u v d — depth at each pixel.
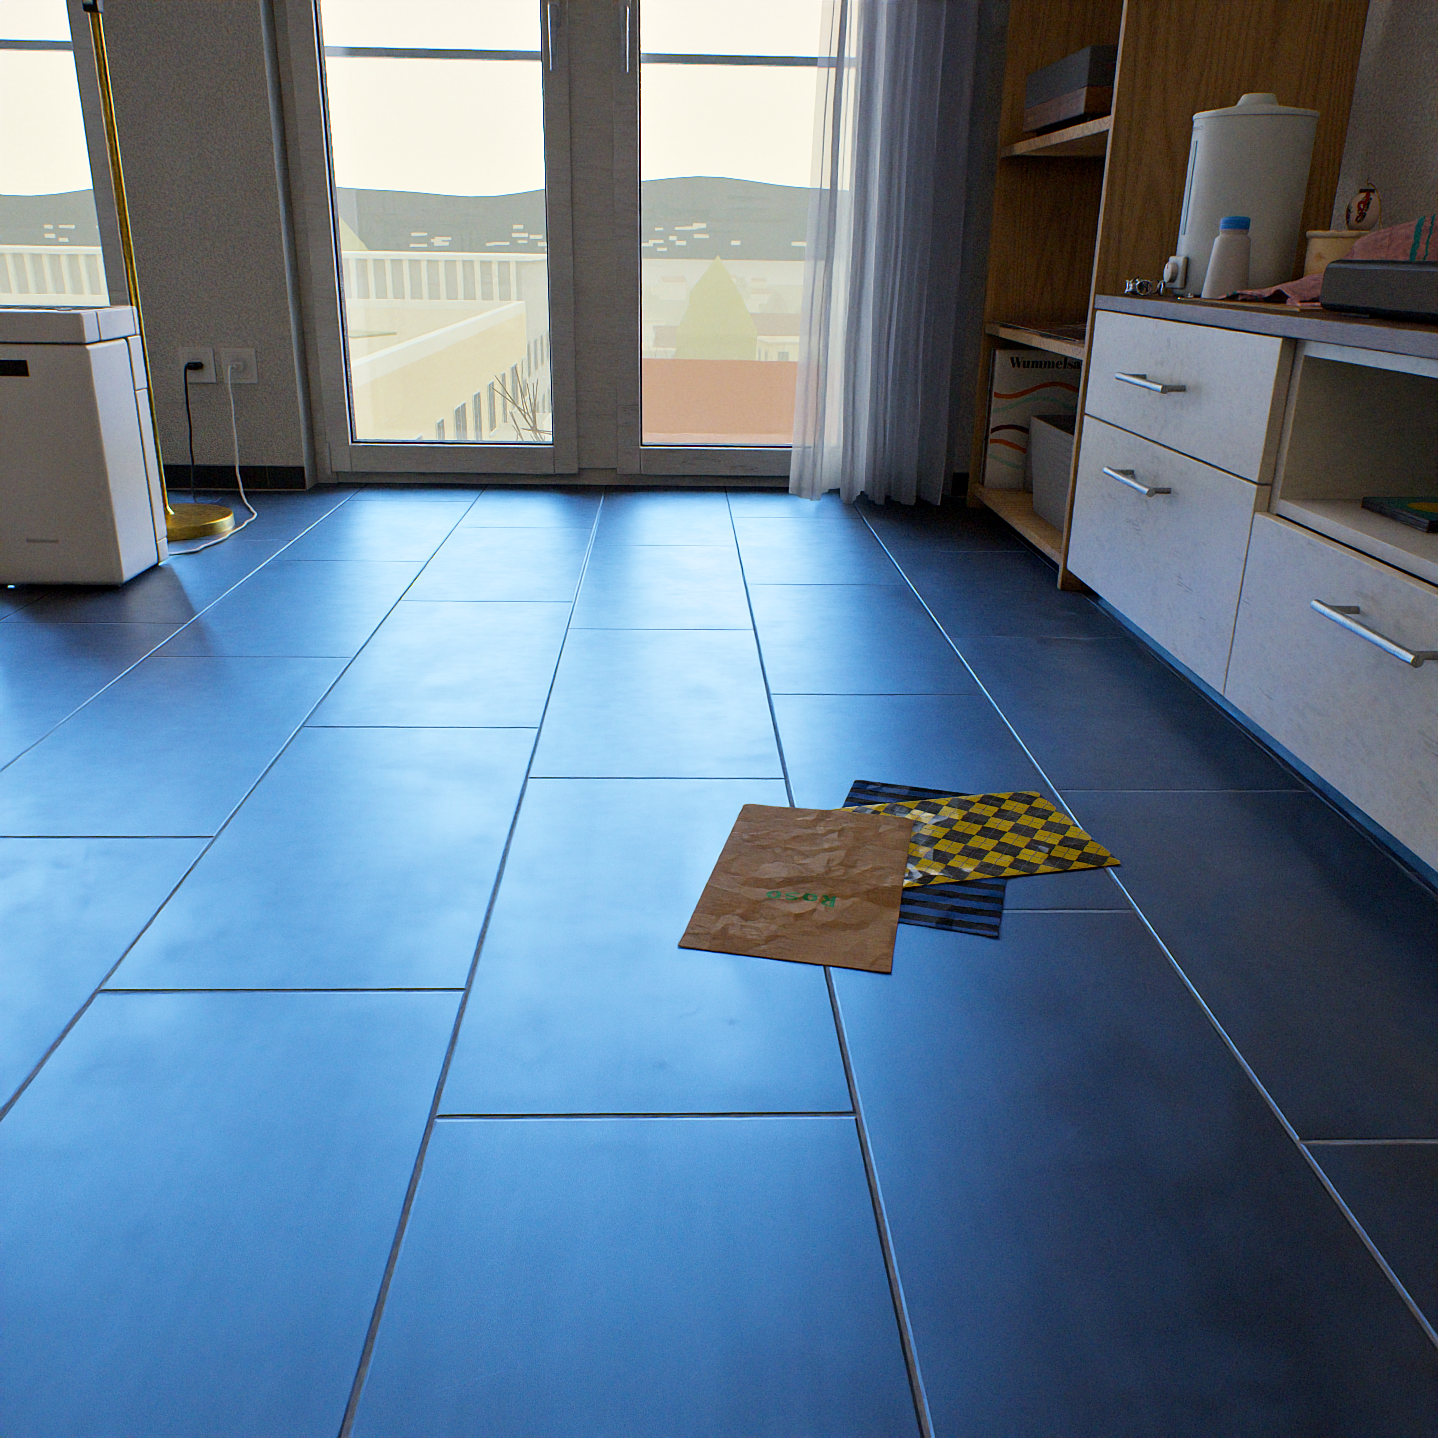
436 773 1.485
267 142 2.870
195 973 1.074
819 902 1.202
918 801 1.424
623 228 3.031
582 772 1.495
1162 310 1.792
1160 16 2.004
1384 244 1.629
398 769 1.495
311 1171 0.848
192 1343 0.715
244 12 2.777
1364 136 2.076
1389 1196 0.842
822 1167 0.860
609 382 3.175
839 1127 0.899
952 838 1.337
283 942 1.124
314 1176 0.844
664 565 2.466
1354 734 1.290
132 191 2.897
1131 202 2.100
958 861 1.287
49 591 2.217
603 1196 0.830
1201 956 1.125
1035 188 2.811
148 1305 0.740
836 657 1.929
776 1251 0.787
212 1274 0.763
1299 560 1.404
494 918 1.169
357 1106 0.913
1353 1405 0.688
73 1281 0.756
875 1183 0.846
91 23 2.374
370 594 2.231
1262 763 1.554
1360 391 1.451
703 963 1.101
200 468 3.111
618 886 1.231
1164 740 1.622
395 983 1.064
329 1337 0.720
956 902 1.209
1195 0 1.998
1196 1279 0.771
